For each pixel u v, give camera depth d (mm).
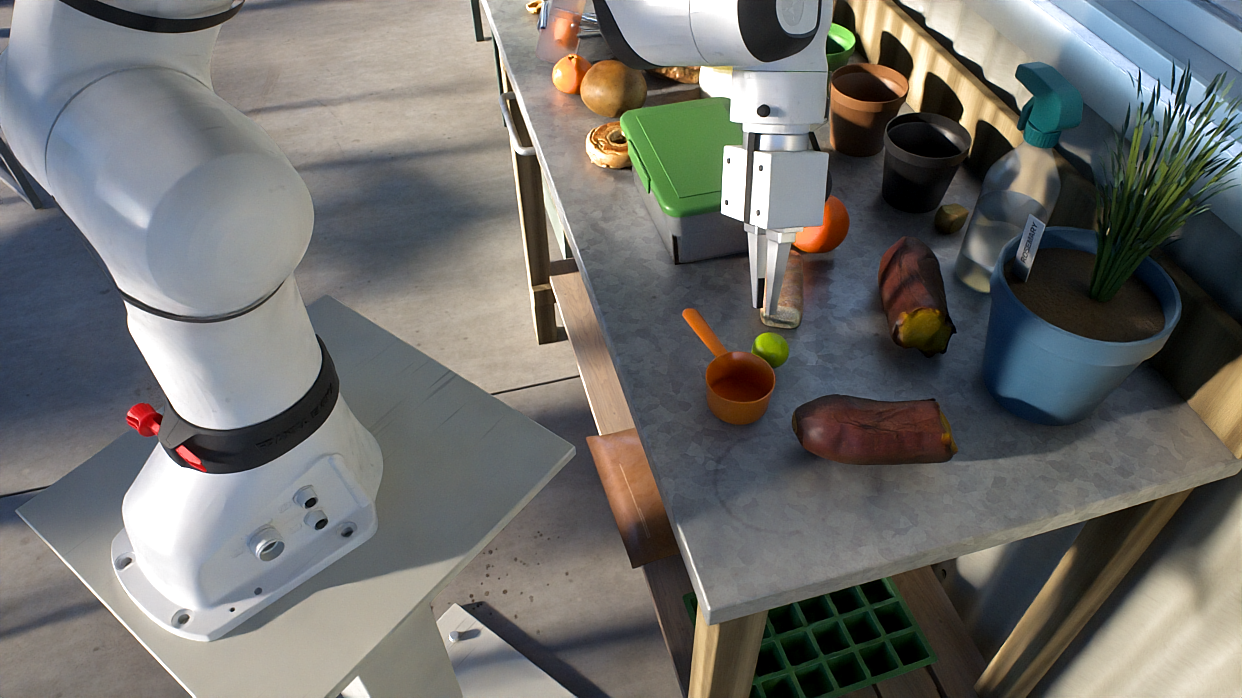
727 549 745
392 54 3132
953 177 1056
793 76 774
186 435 613
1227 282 841
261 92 2944
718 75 1199
